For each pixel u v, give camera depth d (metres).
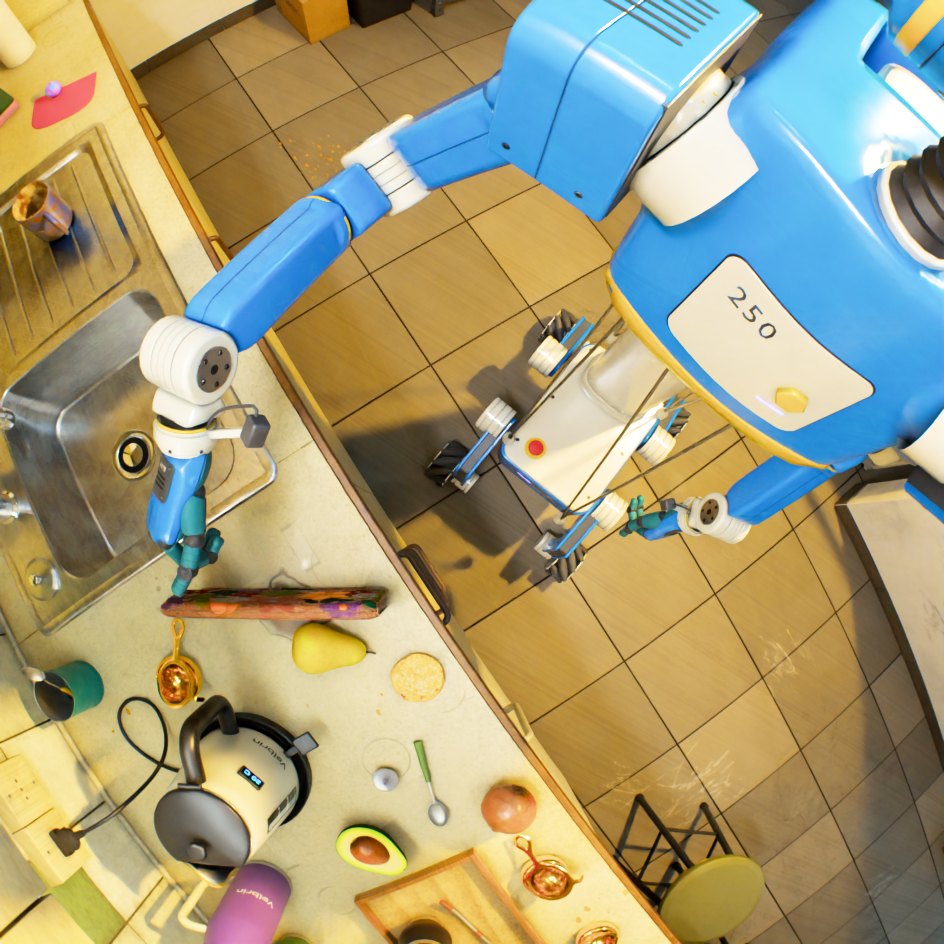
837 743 1.690
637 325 0.565
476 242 1.811
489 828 0.775
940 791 1.679
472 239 1.811
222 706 0.687
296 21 1.817
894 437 0.440
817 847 1.643
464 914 0.750
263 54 1.868
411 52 1.889
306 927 0.739
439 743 0.787
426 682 0.785
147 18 1.591
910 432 0.410
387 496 1.717
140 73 1.818
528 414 1.279
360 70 1.871
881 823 1.659
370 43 1.888
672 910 1.168
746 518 0.877
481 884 0.758
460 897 0.754
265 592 0.731
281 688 0.785
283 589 0.787
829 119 0.302
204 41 1.870
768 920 1.603
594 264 1.821
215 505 0.805
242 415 0.819
